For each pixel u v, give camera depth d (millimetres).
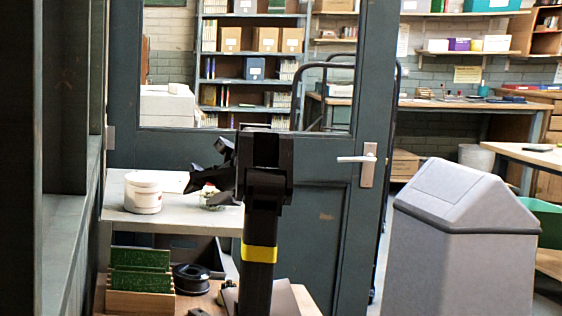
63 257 919
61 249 951
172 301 1192
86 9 1169
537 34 4681
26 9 495
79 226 1058
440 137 4966
